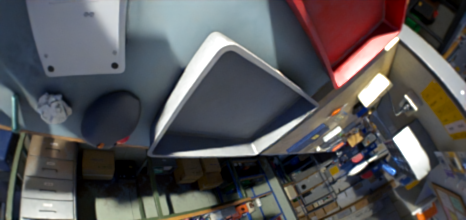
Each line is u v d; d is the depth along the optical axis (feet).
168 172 7.128
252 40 0.828
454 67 3.949
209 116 1.220
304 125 1.841
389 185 9.525
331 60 1.215
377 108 3.531
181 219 4.596
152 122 1.043
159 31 0.612
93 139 0.716
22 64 0.378
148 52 0.666
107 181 5.283
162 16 0.567
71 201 2.782
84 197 4.276
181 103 0.726
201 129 1.320
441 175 1.448
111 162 4.799
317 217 12.862
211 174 7.686
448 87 0.740
